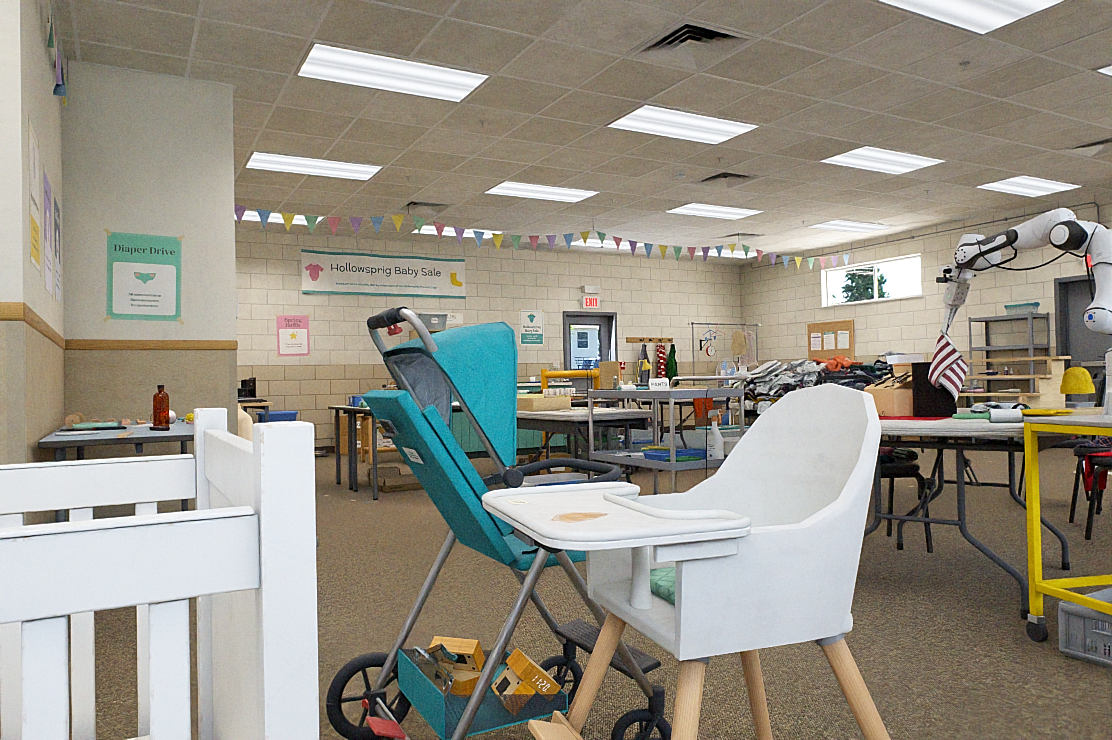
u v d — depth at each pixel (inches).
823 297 503.29
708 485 60.65
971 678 93.27
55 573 22.00
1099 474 171.56
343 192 329.62
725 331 560.54
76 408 191.39
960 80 217.92
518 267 481.33
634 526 44.31
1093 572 140.81
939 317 430.99
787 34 186.14
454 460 66.97
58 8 165.96
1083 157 299.18
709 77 211.90
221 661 40.60
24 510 41.29
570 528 44.12
